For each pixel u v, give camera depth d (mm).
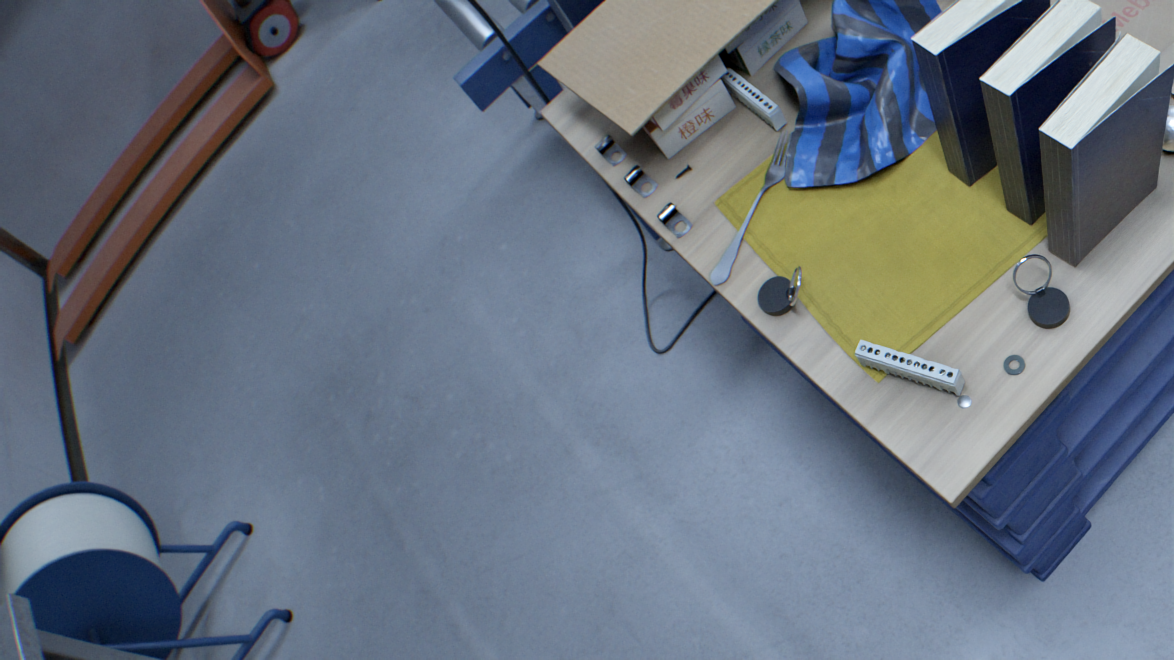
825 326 744
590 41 746
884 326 745
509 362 1493
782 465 1440
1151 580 1392
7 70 1130
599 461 1430
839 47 773
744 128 820
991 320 750
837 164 787
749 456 1444
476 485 1403
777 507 1414
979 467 704
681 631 1333
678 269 1570
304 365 1477
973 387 728
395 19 1854
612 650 1314
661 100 717
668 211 773
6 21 1056
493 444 1433
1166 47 855
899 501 1426
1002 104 632
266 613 1224
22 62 1172
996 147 696
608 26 753
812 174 783
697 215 783
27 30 1143
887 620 1356
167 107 1682
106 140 1594
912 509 1422
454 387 1471
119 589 899
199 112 1771
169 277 1556
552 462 1426
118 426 1395
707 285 1558
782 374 1499
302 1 1920
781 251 769
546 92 1125
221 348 1485
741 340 1520
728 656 1323
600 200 1626
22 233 1399
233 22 1675
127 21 1477
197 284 1548
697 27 749
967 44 647
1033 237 779
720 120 824
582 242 1590
